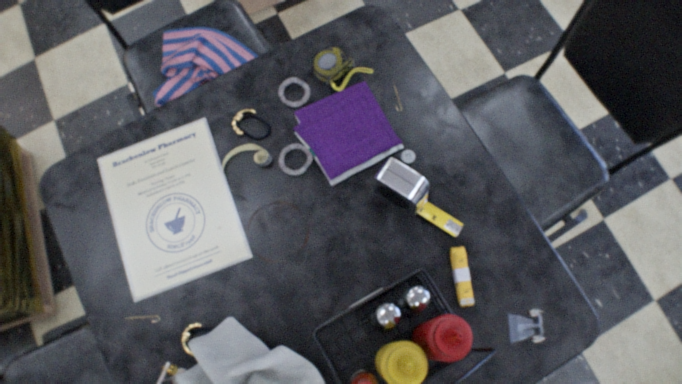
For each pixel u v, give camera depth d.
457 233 0.857
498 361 0.807
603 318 1.541
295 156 0.914
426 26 1.852
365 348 0.817
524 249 0.859
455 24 1.853
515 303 0.833
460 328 0.626
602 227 1.625
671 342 1.513
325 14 1.874
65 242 0.875
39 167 1.720
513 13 1.865
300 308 0.837
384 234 0.871
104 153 0.923
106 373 1.077
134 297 0.844
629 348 1.512
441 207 0.883
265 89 0.954
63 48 1.860
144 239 0.873
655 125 1.056
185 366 0.812
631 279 1.574
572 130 1.223
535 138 1.220
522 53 1.815
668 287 1.563
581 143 1.213
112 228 0.881
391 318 0.725
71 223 0.885
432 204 0.884
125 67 1.306
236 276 0.854
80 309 1.575
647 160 1.689
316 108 0.936
